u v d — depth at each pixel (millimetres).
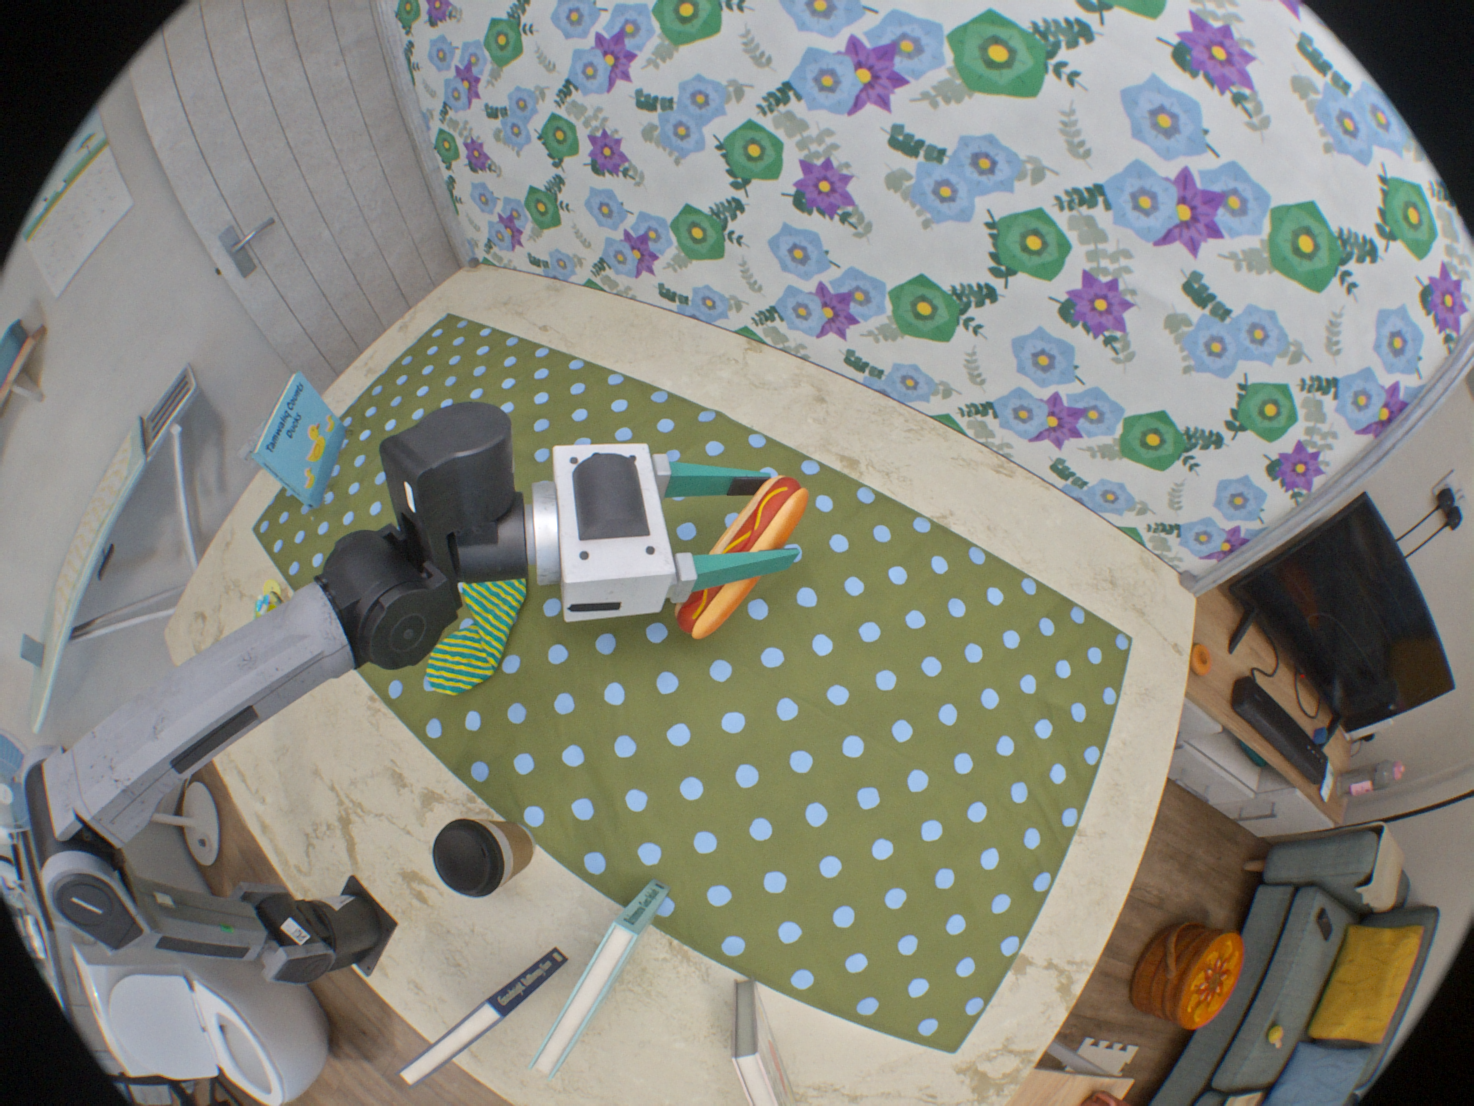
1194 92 117
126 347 408
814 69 286
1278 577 597
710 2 242
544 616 492
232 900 185
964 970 351
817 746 446
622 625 491
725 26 266
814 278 517
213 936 132
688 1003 345
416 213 898
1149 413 396
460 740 438
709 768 437
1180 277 264
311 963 221
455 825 311
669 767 437
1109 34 123
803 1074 311
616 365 638
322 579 206
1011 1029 316
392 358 674
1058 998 325
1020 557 527
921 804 422
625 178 493
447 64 354
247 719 155
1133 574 521
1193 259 241
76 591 333
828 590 508
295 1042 478
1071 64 169
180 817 799
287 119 396
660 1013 340
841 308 536
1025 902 376
